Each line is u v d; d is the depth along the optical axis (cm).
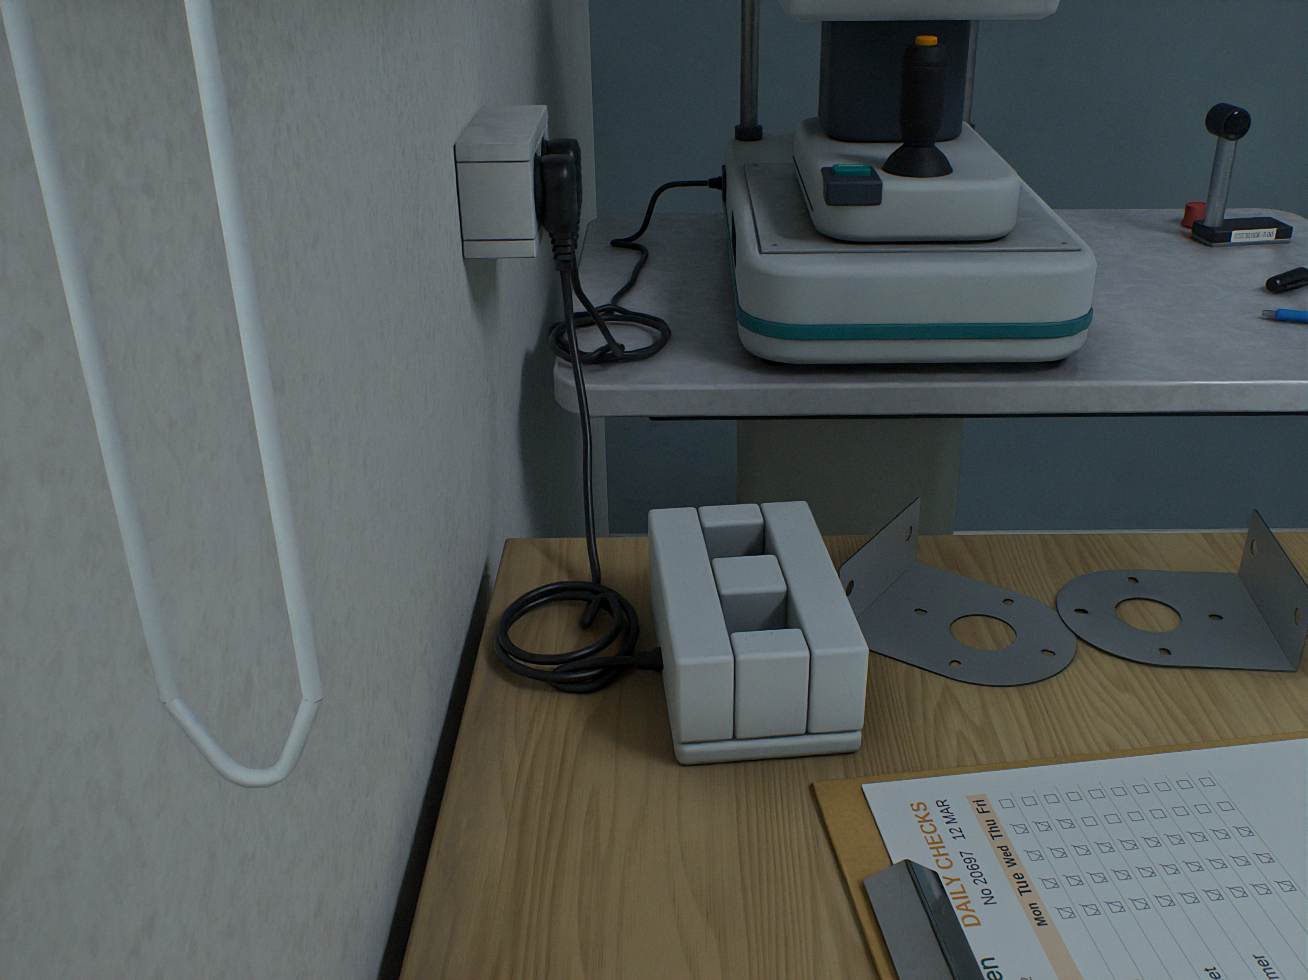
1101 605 72.9
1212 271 115.3
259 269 38.7
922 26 97.6
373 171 53.2
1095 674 67.4
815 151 99.7
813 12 90.9
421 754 62.0
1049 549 79.1
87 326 15.2
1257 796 57.9
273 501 16.2
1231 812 57.0
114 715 28.6
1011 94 185.4
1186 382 92.6
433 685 65.2
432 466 65.4
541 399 116.3
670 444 211.4
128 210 29.5
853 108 100.7
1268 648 69.0
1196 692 65.8
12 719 24.2
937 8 90.5
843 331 91.8
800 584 64.0
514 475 97.2
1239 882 53.2
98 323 27.9
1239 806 57.3
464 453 75.1
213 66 13.8
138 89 30.0
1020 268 90.0
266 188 39.4
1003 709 64.8
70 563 26.6
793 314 91.6
